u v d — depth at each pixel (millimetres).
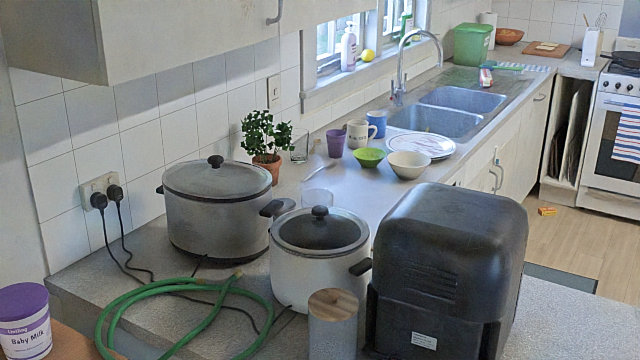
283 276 1360
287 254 1327
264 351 1279
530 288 1491
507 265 1079
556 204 3927
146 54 1218
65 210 1524
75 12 1129
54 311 1572
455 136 2799
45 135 1426
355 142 2311
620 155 3482
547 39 4110
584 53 3559
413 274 1129
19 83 1338
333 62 2624
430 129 2855
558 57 3737
